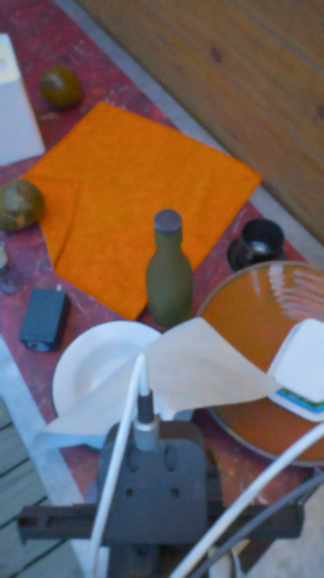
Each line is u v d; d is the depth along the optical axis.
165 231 0.444
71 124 0.846
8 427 1.589
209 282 0.668
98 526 0.184
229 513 0.185
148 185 0.762
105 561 0.499
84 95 0.885
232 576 0.390
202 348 0.510
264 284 0.605
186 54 0.769
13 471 1.517
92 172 0.781
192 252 0.692
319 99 0.558
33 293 0.624
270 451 0.486
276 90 0.618
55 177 0.779
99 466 0.187
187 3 0.693
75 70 0.925
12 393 0.597
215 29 0.666
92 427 0.409
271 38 0.576
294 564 0.491
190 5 0.689
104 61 0.936
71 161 0.796
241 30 0.618
